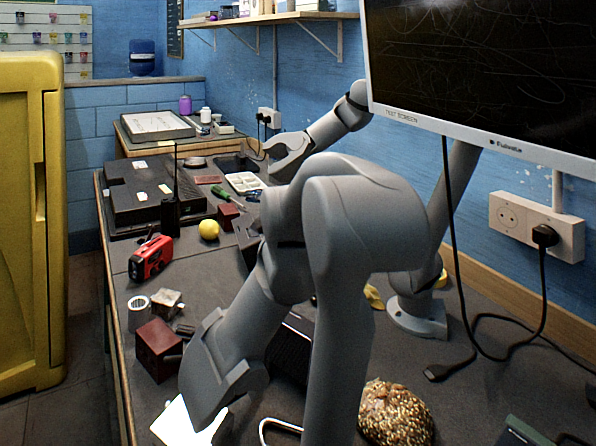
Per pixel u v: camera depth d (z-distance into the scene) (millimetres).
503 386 611
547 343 697
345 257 239
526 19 386
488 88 437
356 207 249
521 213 749
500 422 554
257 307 470
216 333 498
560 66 360
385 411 533
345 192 258
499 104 426
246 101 2045
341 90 1316
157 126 2141
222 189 1344
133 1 4078
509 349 677
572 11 345
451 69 485
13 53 1770
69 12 3809
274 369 644
